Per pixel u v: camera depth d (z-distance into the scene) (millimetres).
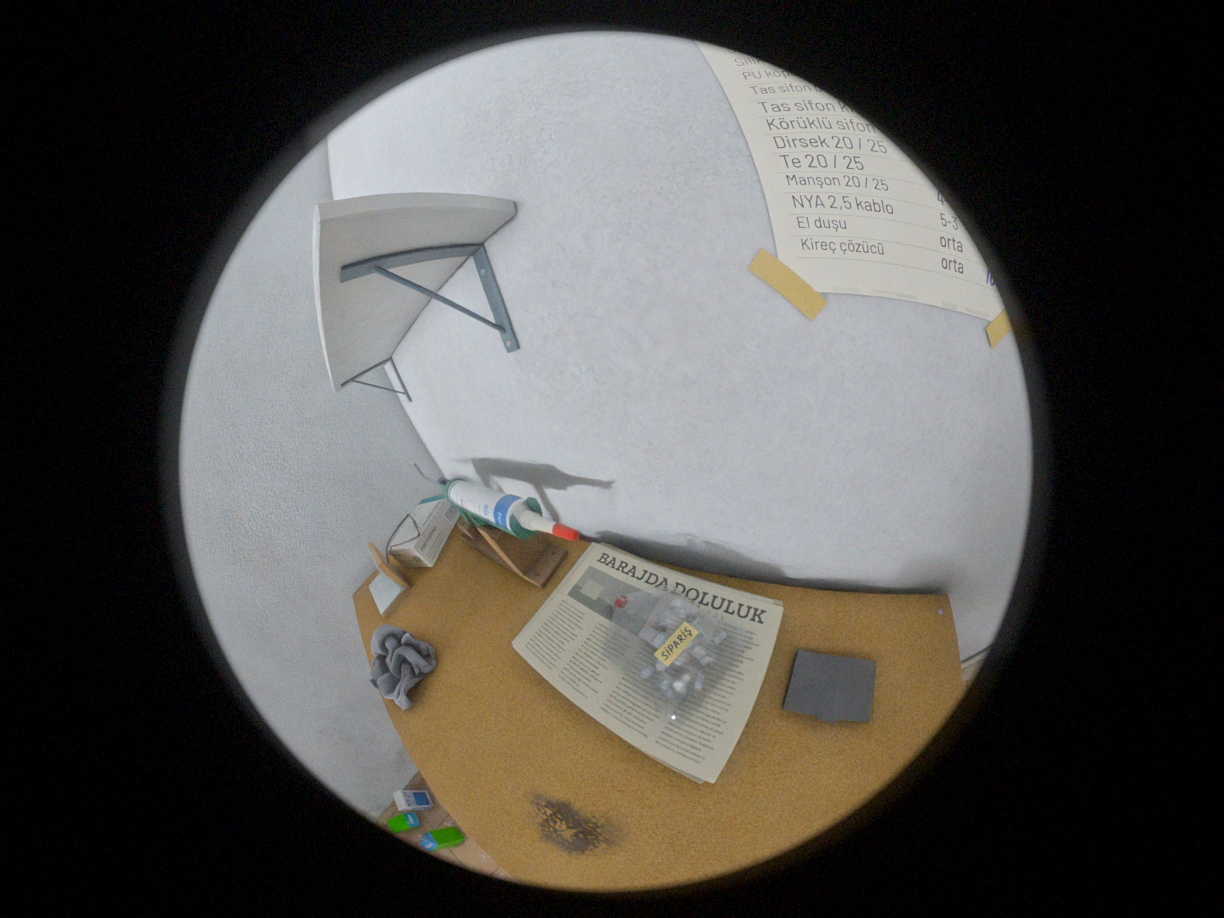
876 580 178
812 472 171
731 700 148
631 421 240
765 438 180
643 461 264
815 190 56
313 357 321
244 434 177
